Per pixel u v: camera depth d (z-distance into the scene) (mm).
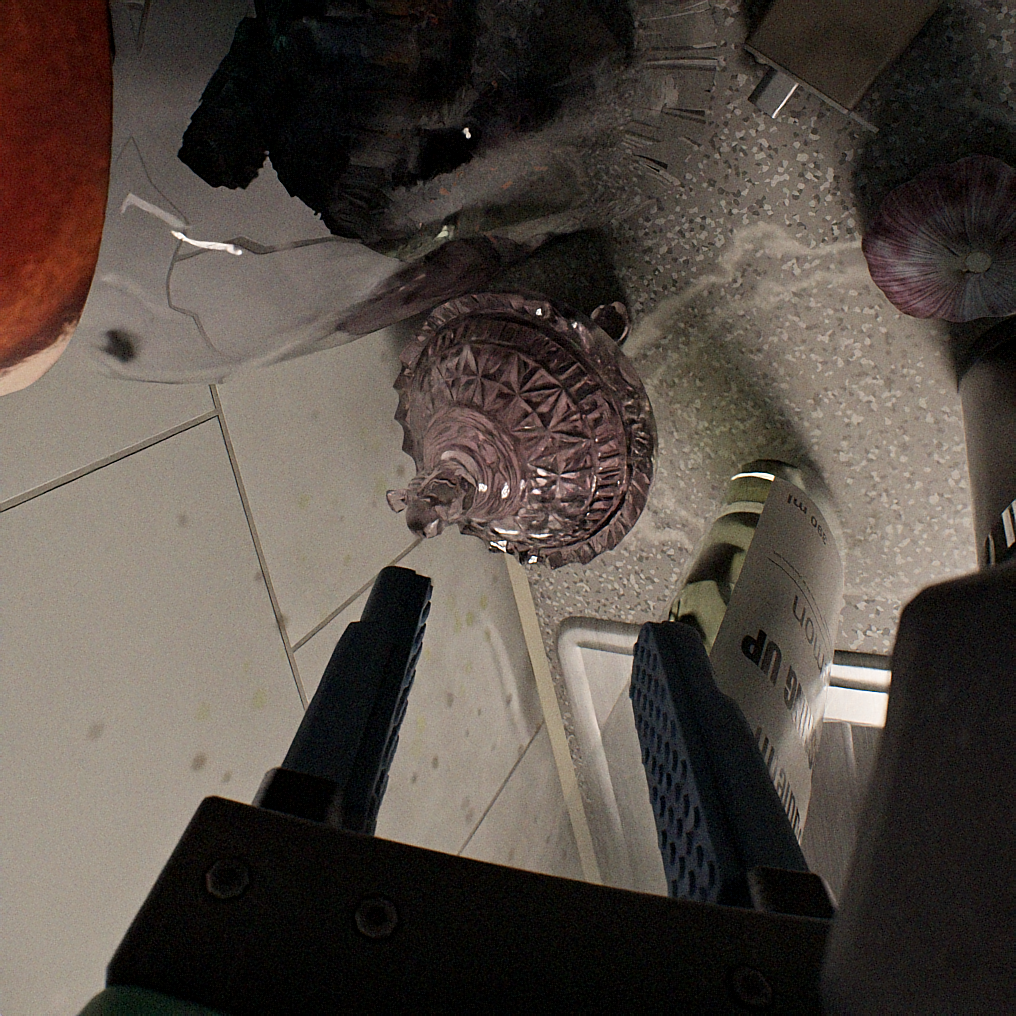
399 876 61
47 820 173
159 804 199
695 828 84
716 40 268
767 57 232
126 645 201
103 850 183
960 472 246
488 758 329
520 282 339
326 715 90
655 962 56
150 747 200
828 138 252
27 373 97
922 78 232
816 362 269
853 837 453
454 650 323
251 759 227
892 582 266
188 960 50
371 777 82
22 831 168
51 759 178
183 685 213
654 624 127
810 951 58
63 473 196
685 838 85
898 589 265
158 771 201
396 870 62
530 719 363
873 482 264
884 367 255
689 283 292
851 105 220
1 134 68
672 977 55
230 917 55
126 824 190
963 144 228
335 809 75
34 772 174
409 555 309
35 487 189
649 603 331
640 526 326
